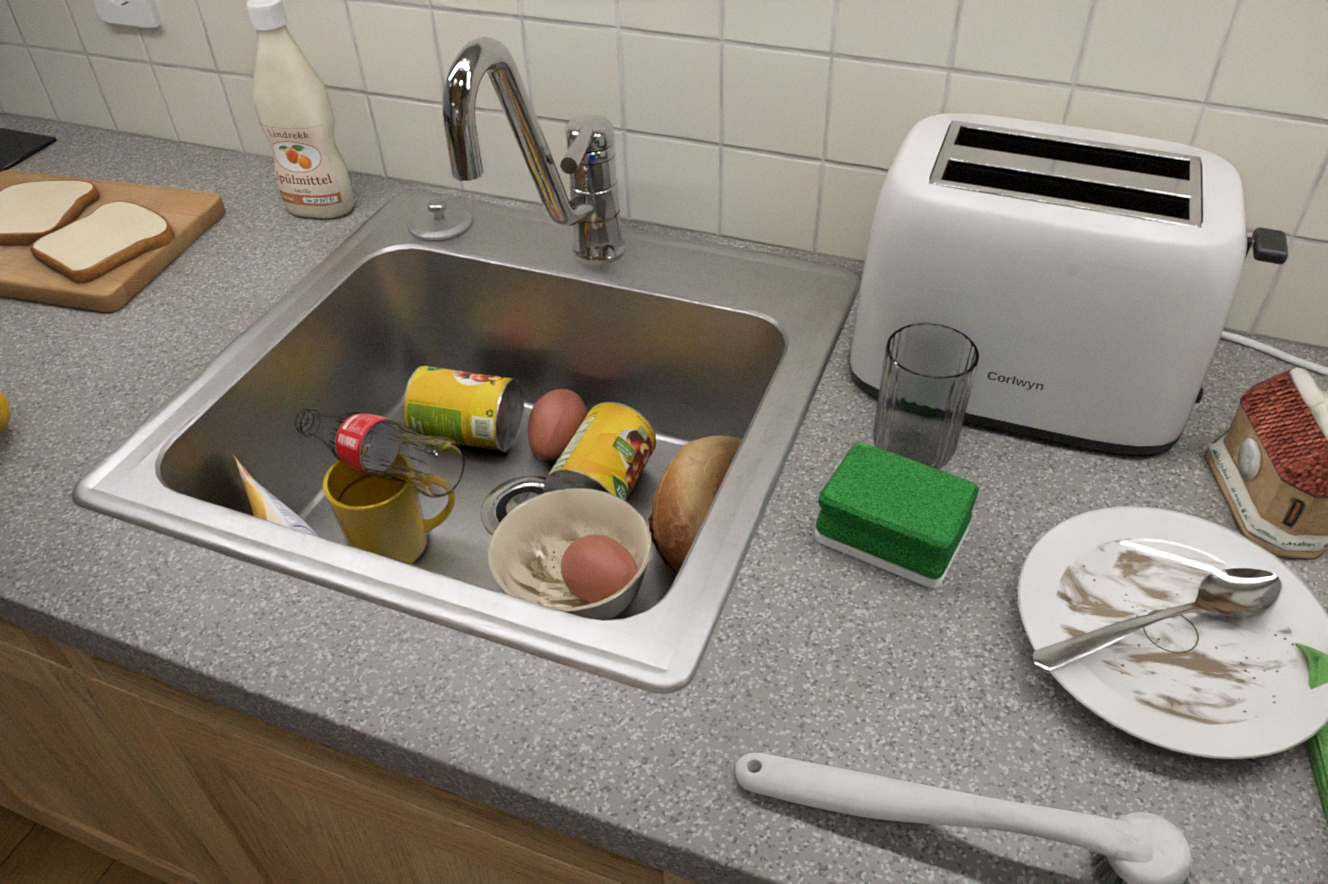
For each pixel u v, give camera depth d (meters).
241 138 1.186
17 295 0.982
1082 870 0.548
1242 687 0.622
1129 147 0.749
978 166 0.740
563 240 1.031
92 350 0.923
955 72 0.838
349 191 1.078
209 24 1.092
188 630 0.685
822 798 0.568
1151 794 0.579
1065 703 0.625
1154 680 0.628
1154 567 0.694
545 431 1.011
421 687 0.648
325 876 1.040
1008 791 0.584
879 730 0.616
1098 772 0.591
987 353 0.758
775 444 0.799
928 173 0.731
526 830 0.735
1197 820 0.567
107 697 0.897
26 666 0.929
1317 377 0.847
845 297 0.942
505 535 0.897
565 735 0.620
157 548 0.741
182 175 1.167
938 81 0.848
